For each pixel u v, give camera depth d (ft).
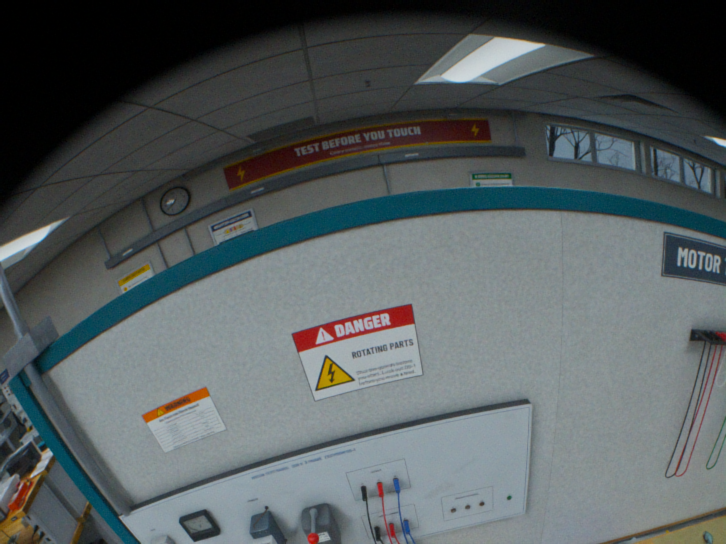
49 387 1.638
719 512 4.539
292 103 3.943
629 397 2.545
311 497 2.733
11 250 3.142
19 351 1.286
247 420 2.261
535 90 4.099
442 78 3.874
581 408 2.586
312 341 1.967
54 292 7.933
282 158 7.417
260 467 2.455
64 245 6.326
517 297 1.920
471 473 2.812
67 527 6.178
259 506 2.704
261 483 2.555
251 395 2.140
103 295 9.007
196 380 1.973
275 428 2.350
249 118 4.071
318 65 2.310
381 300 1.855
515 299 1.929
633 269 1.765
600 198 1.395
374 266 1.699
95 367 1.685
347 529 3.040
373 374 2.195
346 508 2.872
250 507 2.695
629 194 8.863
